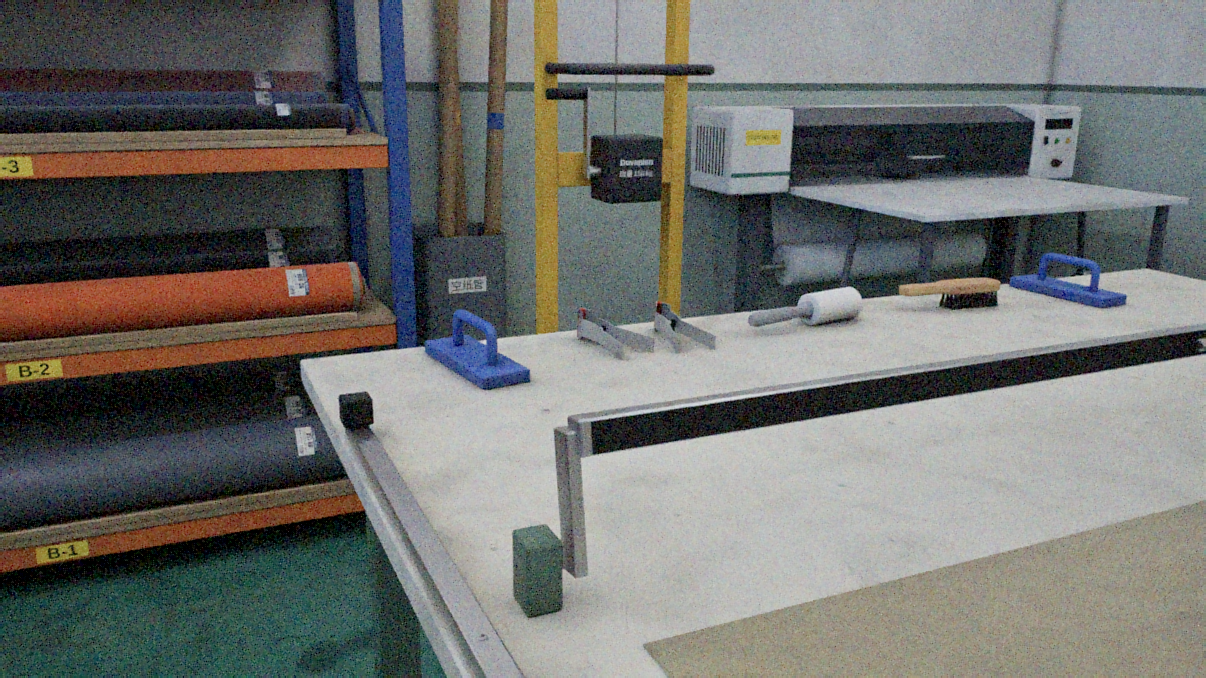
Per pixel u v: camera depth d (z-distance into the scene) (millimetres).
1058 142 3795
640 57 3362
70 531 2336
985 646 712
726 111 3214
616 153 2206
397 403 1212
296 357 3135
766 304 3849
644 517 914
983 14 3928
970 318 1654
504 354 1421
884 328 1585
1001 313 1691
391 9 2336
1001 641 718
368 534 1426
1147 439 1121
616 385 1289
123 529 2386
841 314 1605
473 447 1076
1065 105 4113
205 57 2807
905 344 1495
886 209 2904
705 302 3728
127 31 2710
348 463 1065
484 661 662
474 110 3170
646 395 1252
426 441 1092
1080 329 1592
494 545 858
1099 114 3970
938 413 1198
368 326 2515
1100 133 3974
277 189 2980
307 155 2346
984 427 1153
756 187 3279
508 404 1213
